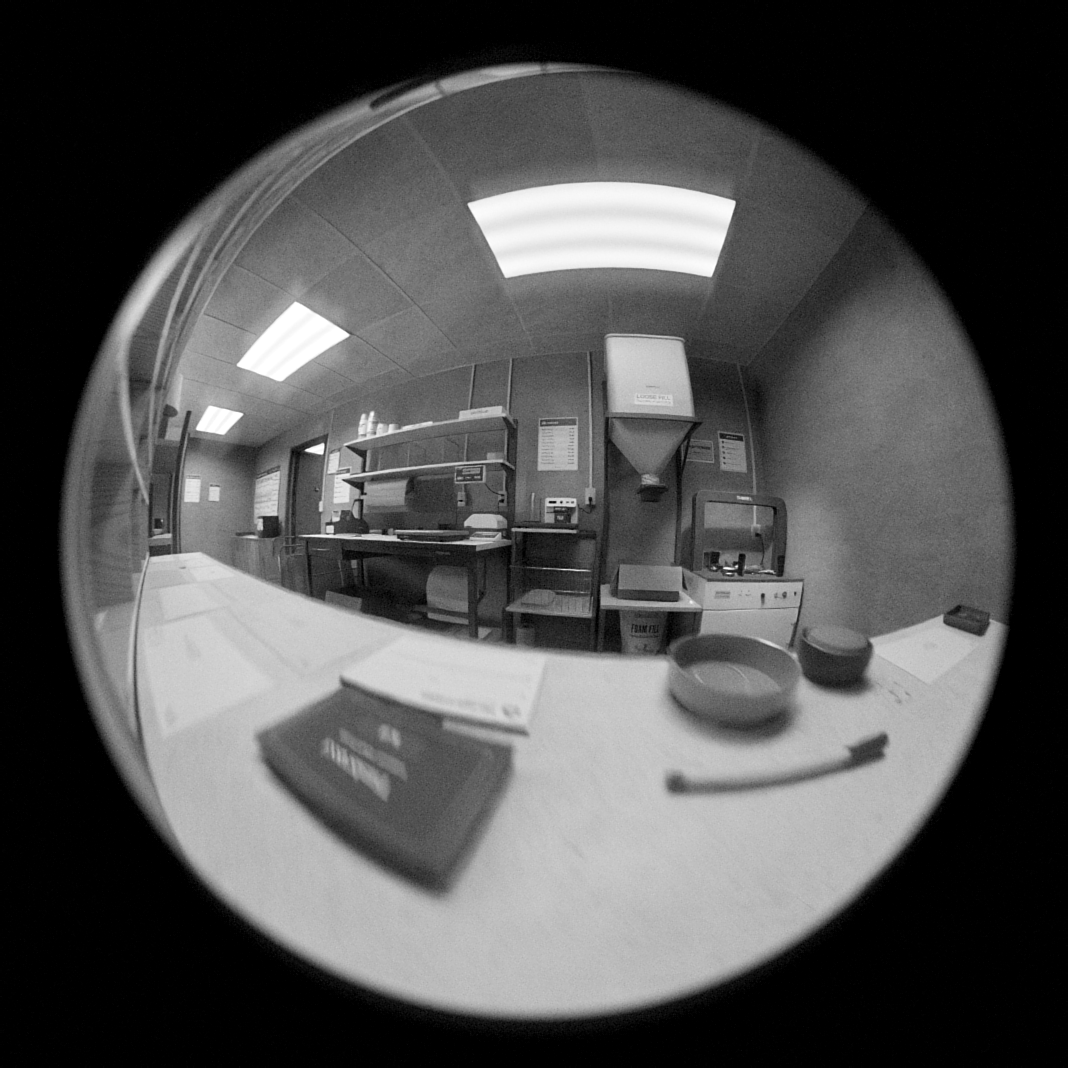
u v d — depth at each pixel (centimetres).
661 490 143.0
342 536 174.3
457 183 41.3
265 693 10.7
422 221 60.1
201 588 23.6
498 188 47.3
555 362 194.3
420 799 6.7
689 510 179.0
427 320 142.2
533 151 27.1
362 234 56.2
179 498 71.3
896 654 9.5
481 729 13.2
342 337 136.8
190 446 173.7
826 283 39.5
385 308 120.4
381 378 212.9
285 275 57.4
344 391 222.1
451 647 22.8
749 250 53.7
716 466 172.1
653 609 134.0
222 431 206.5
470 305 132.8
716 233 52.7
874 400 45.3
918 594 29.8
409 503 229.0
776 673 14.5
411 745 9.6
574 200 54.2
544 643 195.6
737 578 122.3
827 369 71.0
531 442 202.1
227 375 111.5
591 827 6.8
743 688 14.6
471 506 215.3
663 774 9.2
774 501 134.3
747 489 167.1
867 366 41.9
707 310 112.6
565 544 200.3
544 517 202.8
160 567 24.7
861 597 65.0
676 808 7.0
